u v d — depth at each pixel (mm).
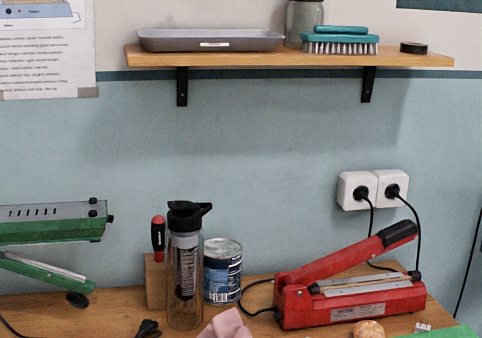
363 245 1108
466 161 1341
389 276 1175
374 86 1217
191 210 1029
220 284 1147
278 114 1184
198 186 1194
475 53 1251
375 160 1277
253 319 1129
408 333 1093
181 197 1193
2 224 950
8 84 1031
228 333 987
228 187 1211
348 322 1127
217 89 1135
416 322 1129
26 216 979
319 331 1096
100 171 1132
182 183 1183
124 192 1159
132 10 1045
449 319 1139
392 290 1134
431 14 1193
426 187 1337
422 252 1399
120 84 1085
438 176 1335
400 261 1391
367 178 1241
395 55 1057
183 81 1099
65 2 1009
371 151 1267
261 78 1150
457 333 1021
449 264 1435
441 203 1363
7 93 1036
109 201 1157
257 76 1147
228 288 1154
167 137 1143
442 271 1437
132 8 1044
